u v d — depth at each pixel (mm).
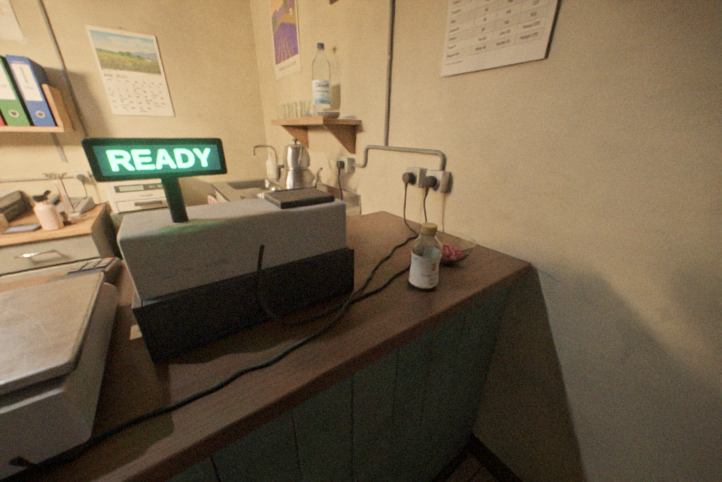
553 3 581
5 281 1276
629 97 528
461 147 843
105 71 1643
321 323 486
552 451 820
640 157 534
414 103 953
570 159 626
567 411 758
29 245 1283
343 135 1235
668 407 582
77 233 1351
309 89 1528
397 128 1046
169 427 313
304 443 457
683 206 503
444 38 810
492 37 693
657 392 591
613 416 669
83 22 1541
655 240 542
